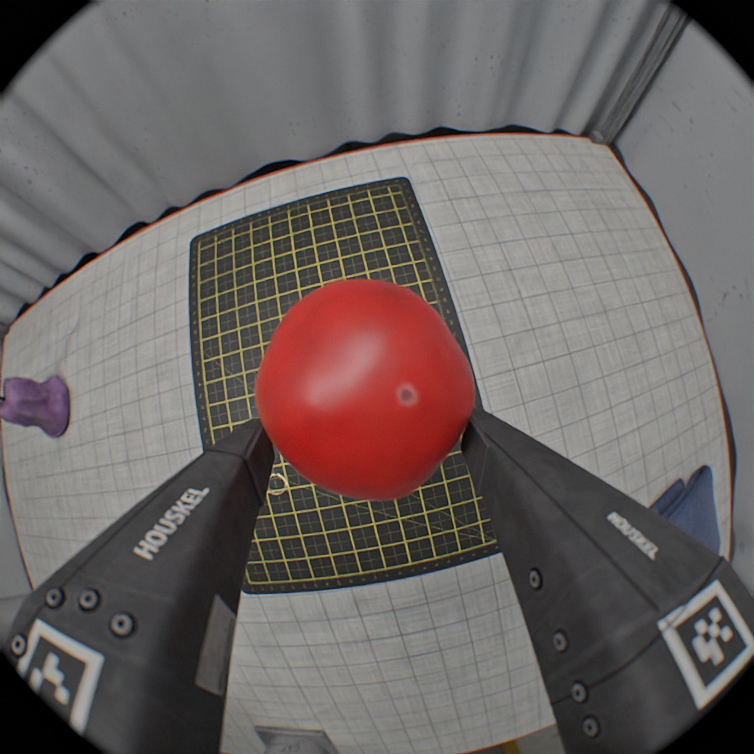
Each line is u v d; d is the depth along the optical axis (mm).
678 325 321
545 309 332
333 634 280
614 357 319
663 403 306
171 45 152
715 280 282
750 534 220
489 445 82
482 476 86
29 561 293
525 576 57
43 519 309
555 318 330
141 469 320
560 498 58
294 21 176
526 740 718
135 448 325
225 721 247
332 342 70
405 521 299
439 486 304
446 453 81
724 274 262
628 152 355
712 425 294
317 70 250
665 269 336
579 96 308
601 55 220
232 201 378
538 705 240
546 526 53
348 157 381
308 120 314
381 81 288
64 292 378
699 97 163
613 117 320
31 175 182
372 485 72
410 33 220
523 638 267
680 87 180
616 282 335
